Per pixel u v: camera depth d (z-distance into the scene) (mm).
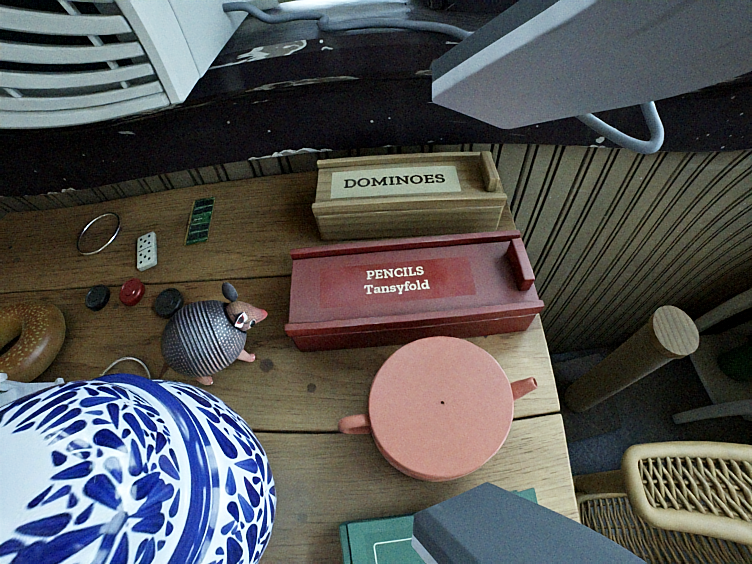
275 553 215
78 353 305
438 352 239
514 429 259
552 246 578
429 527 56
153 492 105
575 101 52
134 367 297
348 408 276
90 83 180
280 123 351
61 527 87
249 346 307
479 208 333
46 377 292
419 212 335
